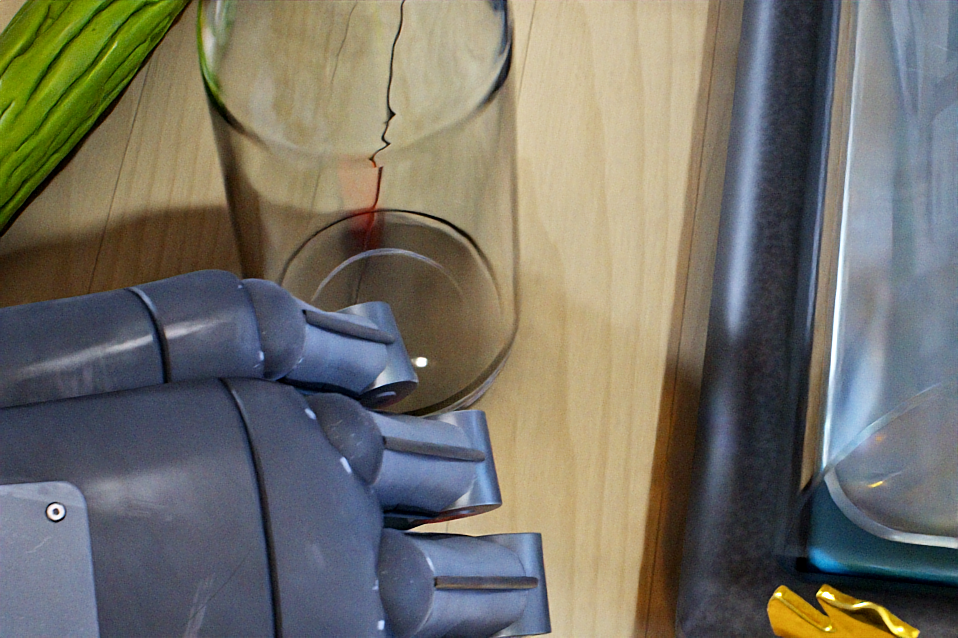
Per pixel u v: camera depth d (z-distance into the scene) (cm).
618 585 61.4
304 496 39.3
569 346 64.6
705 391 60.8
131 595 37.7
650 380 64.2
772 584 57.7
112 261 65.1
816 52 65.3
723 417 59.9
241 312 40.1
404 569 40.3
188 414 38.9
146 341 39.3
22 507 37.1
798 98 64.3
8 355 38.4
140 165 66.6
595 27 69.5
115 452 38.1
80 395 38.8
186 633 38.0
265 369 40.8
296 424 39.7
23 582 36.9
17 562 36.9
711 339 61.5
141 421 38.6
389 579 40.1
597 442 63.3
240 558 38.5
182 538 38.2
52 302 39.5
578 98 68.3
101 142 66.9
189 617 38.1
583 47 69.2
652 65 69.0
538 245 66.0
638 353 64.6
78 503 37.5
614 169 67.3
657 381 64.2
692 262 66.0
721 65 69.1
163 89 67.8
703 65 69.1
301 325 41.1
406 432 43.0
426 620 41.4
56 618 37.1
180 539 38.1
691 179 67.2
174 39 68.6
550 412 63.6
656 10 69.9
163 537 38.0
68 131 64.3
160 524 38.1
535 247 65.9
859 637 45.0
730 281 62.0
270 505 38.9
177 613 38.0
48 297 64.4
